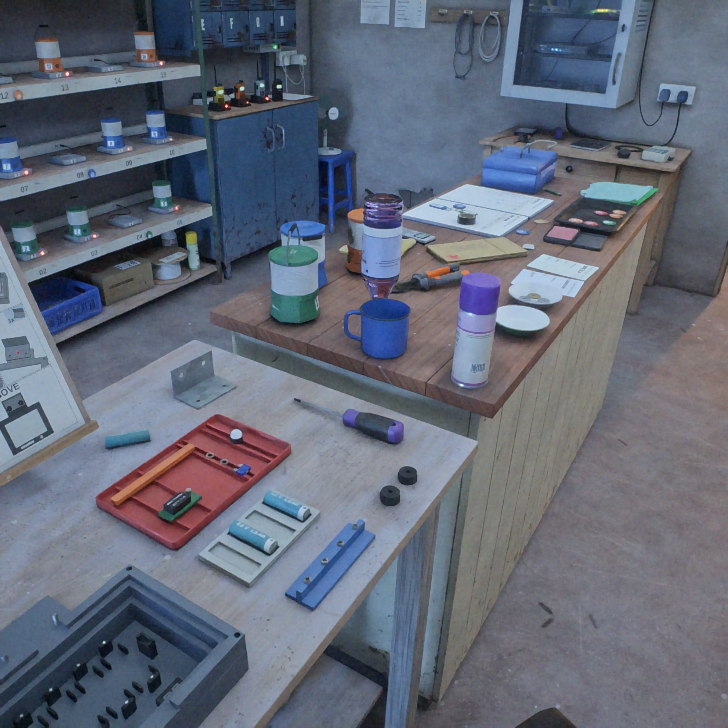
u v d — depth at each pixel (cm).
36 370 85.7
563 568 193.7
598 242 168.8
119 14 313.0
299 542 81.7
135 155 297.3
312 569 77.2
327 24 428.5
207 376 114.3
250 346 130.3
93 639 65.7
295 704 134.1
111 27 311.4
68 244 294.8
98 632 66.0
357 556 79.3
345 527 83.3
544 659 167.0
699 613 179.9
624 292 216.6
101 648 65.6
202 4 320.3
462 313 101.4
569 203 200.3
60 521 83.9
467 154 415.2
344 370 119.3
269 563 77.6
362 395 119.5
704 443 248.9
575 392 186.7
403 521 85.3
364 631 150.4
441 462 96.1
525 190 208.5
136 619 70.3
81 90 264.6
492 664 165.5
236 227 368.7
